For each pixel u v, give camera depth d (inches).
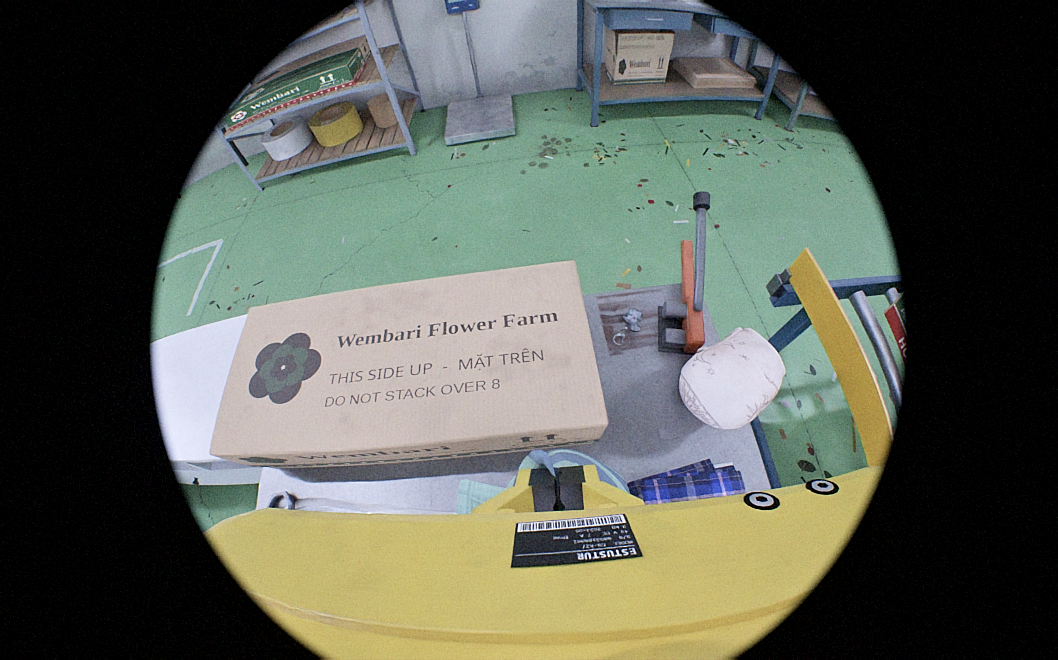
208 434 31.15
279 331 20.40
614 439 21.16
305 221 80.62
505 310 19.52
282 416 17.54
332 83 69.27
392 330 19.57
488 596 2.16
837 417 46.58
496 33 84.66
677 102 92.37
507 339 18.58
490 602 2.10
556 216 72.13
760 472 19.23
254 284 71.76
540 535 2.80
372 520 3.23
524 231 70.82
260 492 21.22
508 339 18.58
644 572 2.22
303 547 2.76
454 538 2.87
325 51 76.83
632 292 26.35
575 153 82.64
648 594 2.01
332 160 87.09
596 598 2.05
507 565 2.47
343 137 87.88
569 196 74.87
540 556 2.53
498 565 2.48
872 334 23.93
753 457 19.71
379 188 83.45
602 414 16.13
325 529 3.07
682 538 2.53
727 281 60.36
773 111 88.74
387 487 20.92
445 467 21.26
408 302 20.45
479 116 90.35
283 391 18.28
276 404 17.92
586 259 65.66
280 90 67.32
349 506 20.45
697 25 82.42
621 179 76.31
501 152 85.62
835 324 21.59
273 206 86.11
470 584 2.29
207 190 99.16
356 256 72.17
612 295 26.38
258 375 18.97
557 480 4.78
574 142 85.08
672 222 68.49
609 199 73.31
